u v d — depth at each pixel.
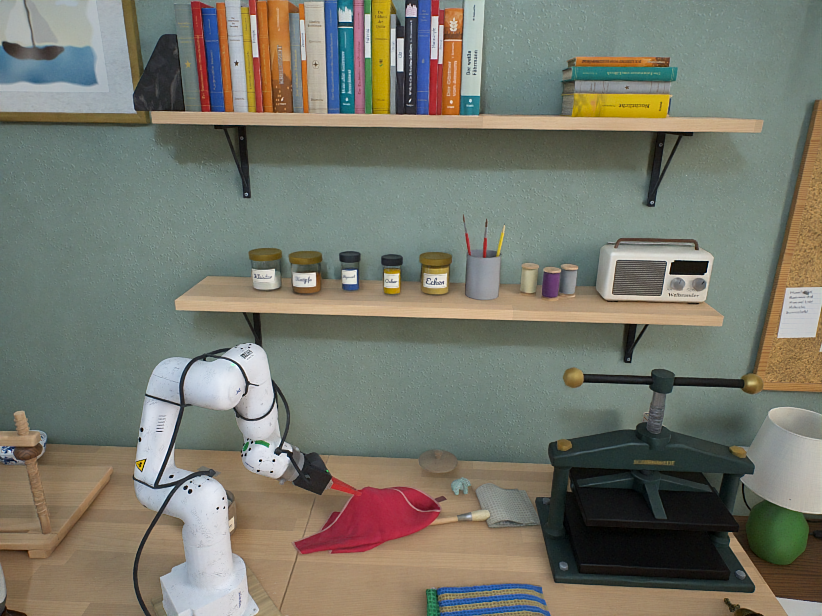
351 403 1.598
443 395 1.575
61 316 1.558
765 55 1.264
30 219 1.473
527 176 1.374
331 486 1.280
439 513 1.347
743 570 1.210
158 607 1.113
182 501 1.003
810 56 1.260
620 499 1.213
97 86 1.344
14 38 1.320
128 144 1.399
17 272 1.523
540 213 1.401
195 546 1.022
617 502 1.204
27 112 1.370
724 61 1.272
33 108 1.369
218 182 1.417
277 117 1.168
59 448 1.637
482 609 1.098
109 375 1.609
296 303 1.299
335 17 1.120
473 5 1.098
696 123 1.130
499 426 1.597
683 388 1.531
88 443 1.686
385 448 1.639
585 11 1.254
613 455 1.203
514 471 1.561
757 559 1.460
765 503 1.452
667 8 1.244
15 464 1.509
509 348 1.520
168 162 1.408
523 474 1.548
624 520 1.154
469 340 1.518
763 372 1.483
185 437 1.662
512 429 1.598
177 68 1.171
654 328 1.481
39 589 1.166
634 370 1.522
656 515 1.164
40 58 1.331
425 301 1.323
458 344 1.524
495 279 1.327
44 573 1.206
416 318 1.506
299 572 1.217
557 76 1.299
